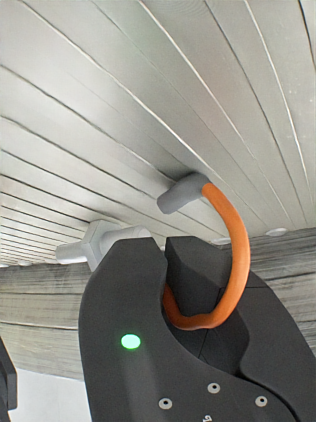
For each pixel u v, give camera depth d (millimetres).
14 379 197
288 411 69
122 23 57
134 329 93
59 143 103
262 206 177
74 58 66
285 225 220
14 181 129
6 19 52
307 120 93
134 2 52
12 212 169
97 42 63
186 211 180
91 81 74
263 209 183
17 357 377
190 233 231
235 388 76
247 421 67
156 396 74
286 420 66
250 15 55
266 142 107
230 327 107
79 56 65
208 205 170
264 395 74
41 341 365
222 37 62
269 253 343
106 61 69
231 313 106
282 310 101
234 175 134
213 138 104
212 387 76
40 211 168
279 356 85
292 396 73
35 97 78
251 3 52
